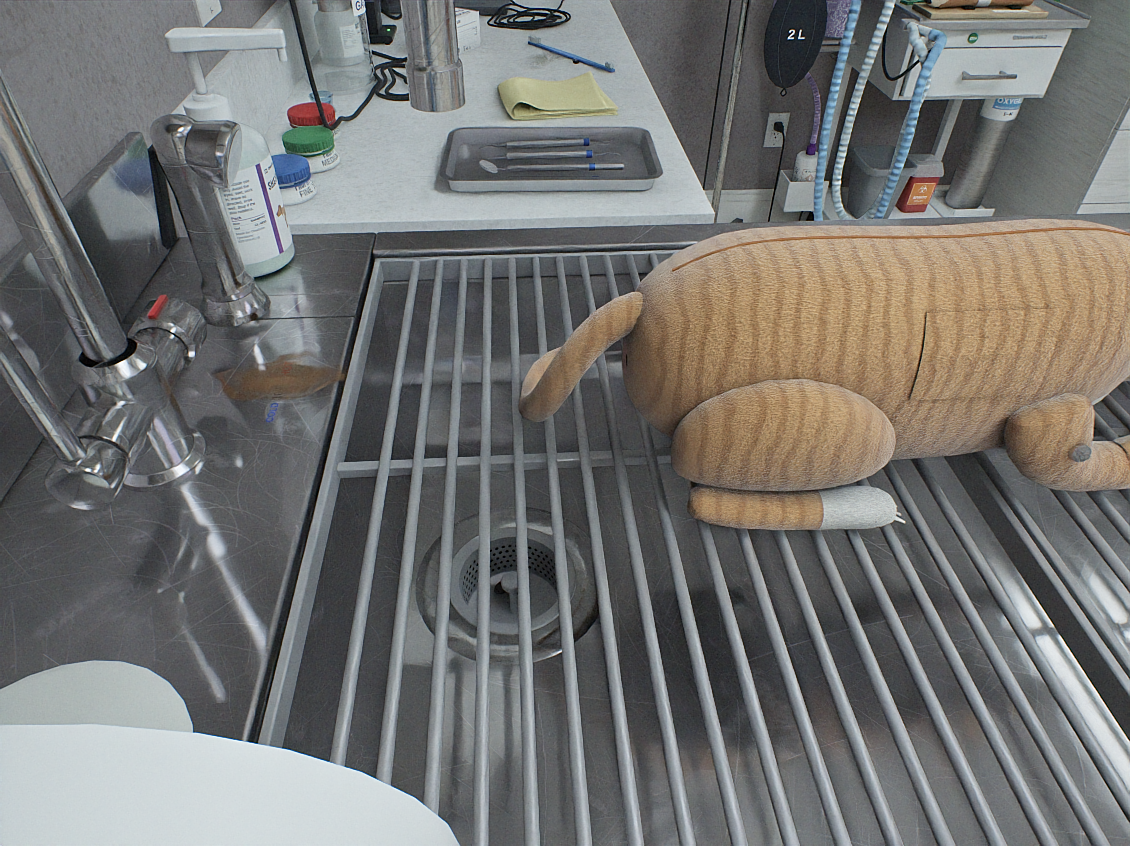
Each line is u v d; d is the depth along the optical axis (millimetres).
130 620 387
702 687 367
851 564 598
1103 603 571
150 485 453
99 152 598
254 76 919
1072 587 414
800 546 611
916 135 2532
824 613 563
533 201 811
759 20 2256
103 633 381
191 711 350
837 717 501
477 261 689
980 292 391
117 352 412
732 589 579
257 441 491
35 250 364
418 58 320
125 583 405
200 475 467
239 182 590
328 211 789
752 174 2583
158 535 430
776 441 393
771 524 429
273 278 647
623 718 355
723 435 400
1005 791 465
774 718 500
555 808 456
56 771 76
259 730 357
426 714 500
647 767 475
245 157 586
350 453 568
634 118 1006
